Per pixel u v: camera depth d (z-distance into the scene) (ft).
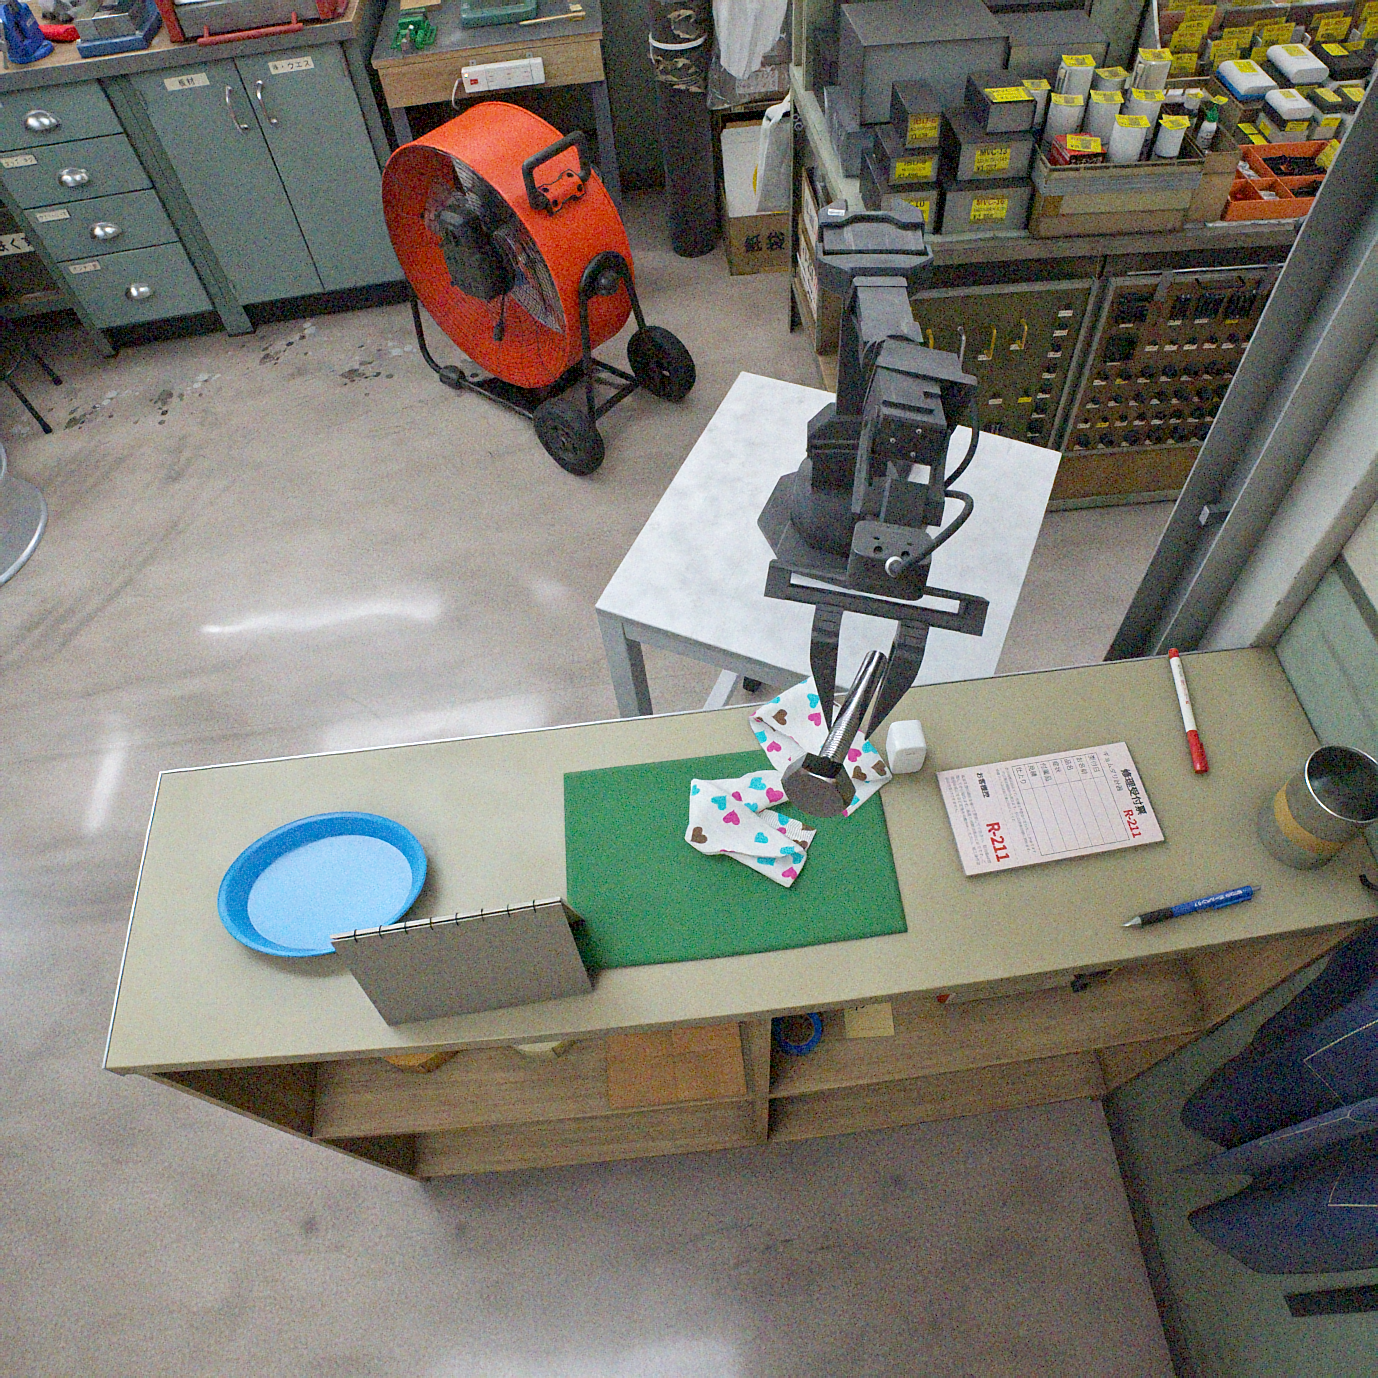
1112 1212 4.862
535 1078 3.883
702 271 9.609
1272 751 2.972
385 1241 4.988
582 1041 3.958
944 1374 4.510
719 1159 5.154
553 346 8.492
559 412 7.526
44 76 7.195
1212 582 3.225
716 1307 4.745
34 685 7.221
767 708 3.119
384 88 7.647
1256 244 5.593
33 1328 4.802
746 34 7.929
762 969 2.703
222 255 8.749
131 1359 4.705
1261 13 6.311
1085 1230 4.825
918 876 2.826
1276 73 6.068
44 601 7.707
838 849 2.882
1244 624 3.211
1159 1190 4.505
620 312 7.587
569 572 7.498
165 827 3.049
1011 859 2.815
